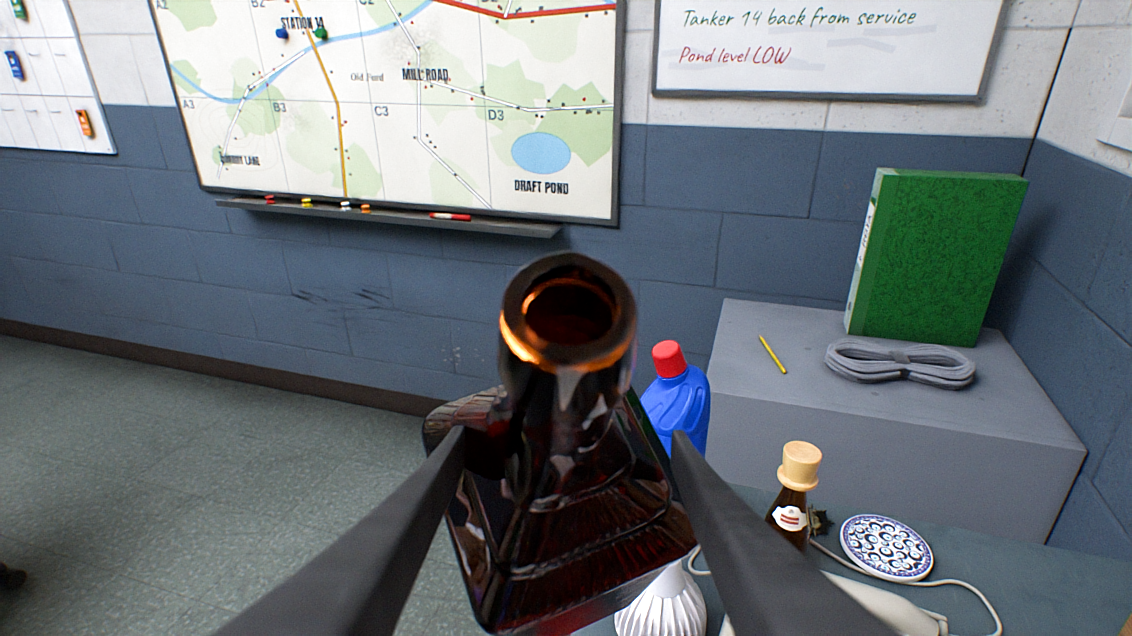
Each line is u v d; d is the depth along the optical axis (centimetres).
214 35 184.2
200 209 218.8
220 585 158.8
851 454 109.7
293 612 9.0
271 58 181.5
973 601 65.0
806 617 9.2
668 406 63.8
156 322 254.2
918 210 119.5
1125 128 97.1
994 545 72.1
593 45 151.6
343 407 235.3
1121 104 99.3
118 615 150.7
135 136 213.6
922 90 134.4
